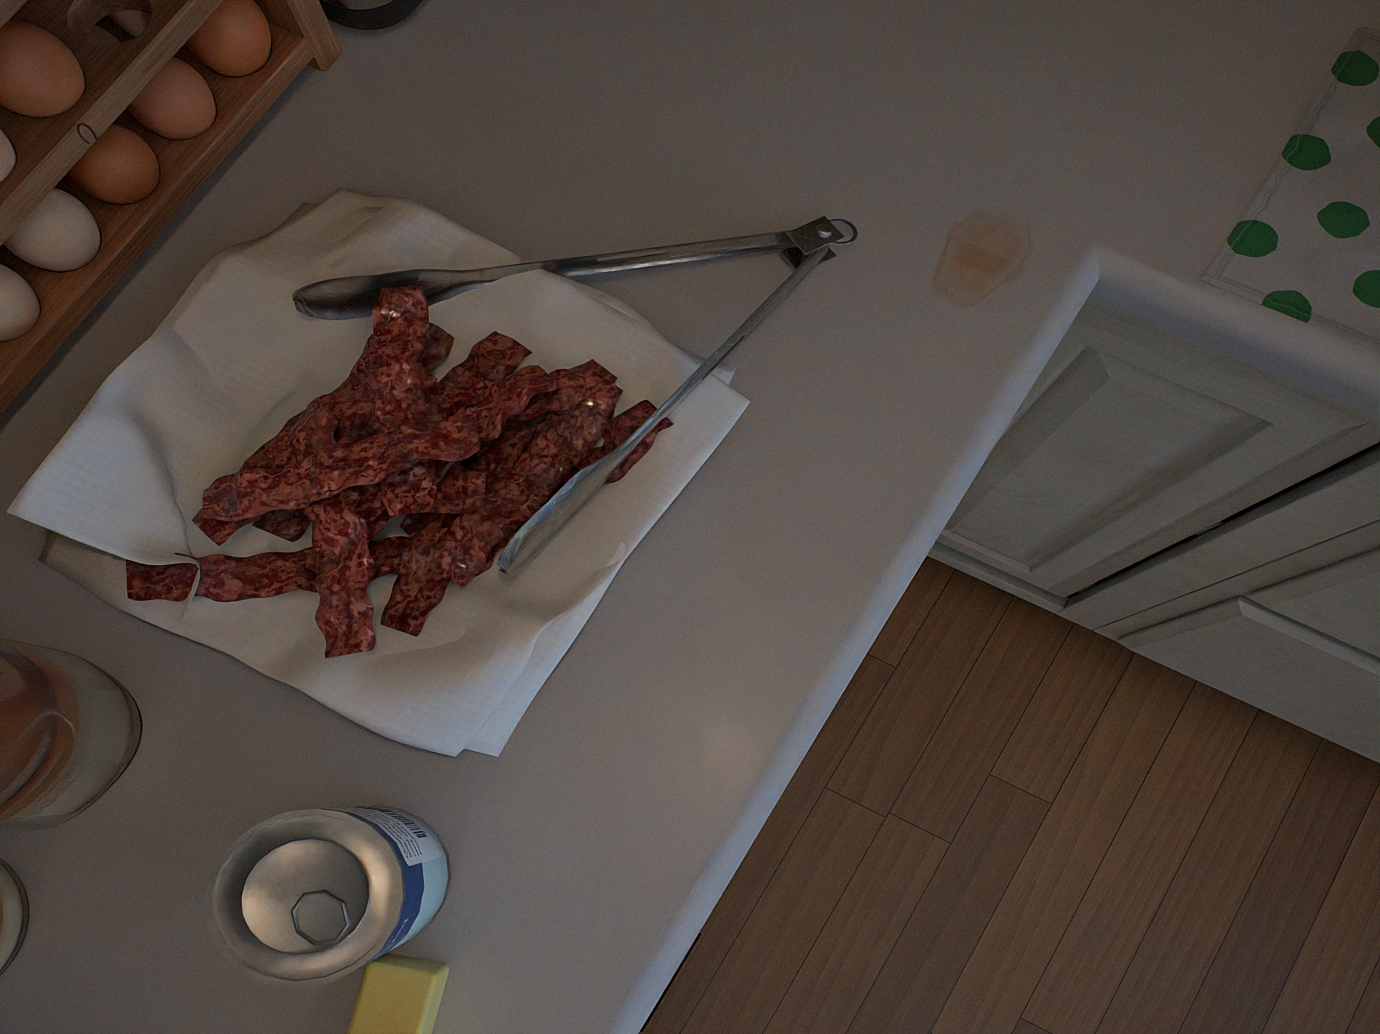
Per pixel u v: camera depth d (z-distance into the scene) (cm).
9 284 58.5
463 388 59.6
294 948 46.4
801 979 140.0
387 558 59.0
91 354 64.0
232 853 47.2
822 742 147.8
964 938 141.4
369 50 69.6
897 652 151.1
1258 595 105.8
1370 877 143.7
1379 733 124.5
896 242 66.2
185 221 66.3
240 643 56.7
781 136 68.1
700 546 61.1
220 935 46.3
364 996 51.9
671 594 60.4
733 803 57.4
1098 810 145.7
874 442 62.8
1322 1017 139.2
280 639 57.0
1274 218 66.7
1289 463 84.2
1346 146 68.0
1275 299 65.2
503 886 56.3
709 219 66.6
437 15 70.3
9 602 60.1
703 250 64.1
